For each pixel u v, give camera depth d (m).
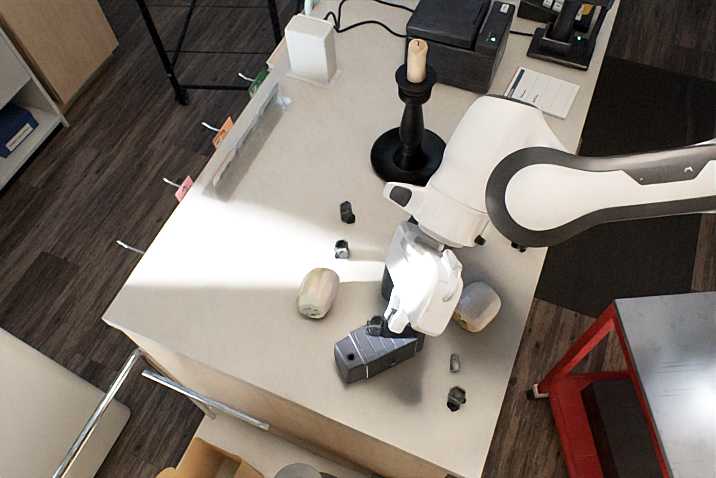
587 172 0.532
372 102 1.263
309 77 1.299
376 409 0.922
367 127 1.227
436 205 0.670
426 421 0.909
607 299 1.965
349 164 1.178
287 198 1.141
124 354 1.948
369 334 0.861
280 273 1.055
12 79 2.155
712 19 2.669
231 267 1.066
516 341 0.970
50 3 2.189
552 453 1.730
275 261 1.068
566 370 1.522
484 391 0.929
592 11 1.354
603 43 1.327
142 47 2.734
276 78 1.313
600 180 0.528
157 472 1.749
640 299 1.170
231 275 1.057
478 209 0.661
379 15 1.409
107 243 2.178
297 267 1.060
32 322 2.023
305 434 1.199
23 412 1.317
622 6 2.741
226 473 1.255
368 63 1.326
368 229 1.096
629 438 1.443
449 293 0.627
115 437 1.751
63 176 2.353
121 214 2.244
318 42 1.194
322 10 1.428
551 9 1.336
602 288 1.986
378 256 1.065
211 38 2.746
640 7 2.732
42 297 2.072
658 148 2.285
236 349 0.984
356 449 1.081
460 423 0.905
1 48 2.070
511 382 1.844
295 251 1.078
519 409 1.800
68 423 1.497
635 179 0.520
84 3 2.341
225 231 1.107
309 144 1.209
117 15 2.862
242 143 1.175
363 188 1.145
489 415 0.910
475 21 1.166
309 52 1.231
